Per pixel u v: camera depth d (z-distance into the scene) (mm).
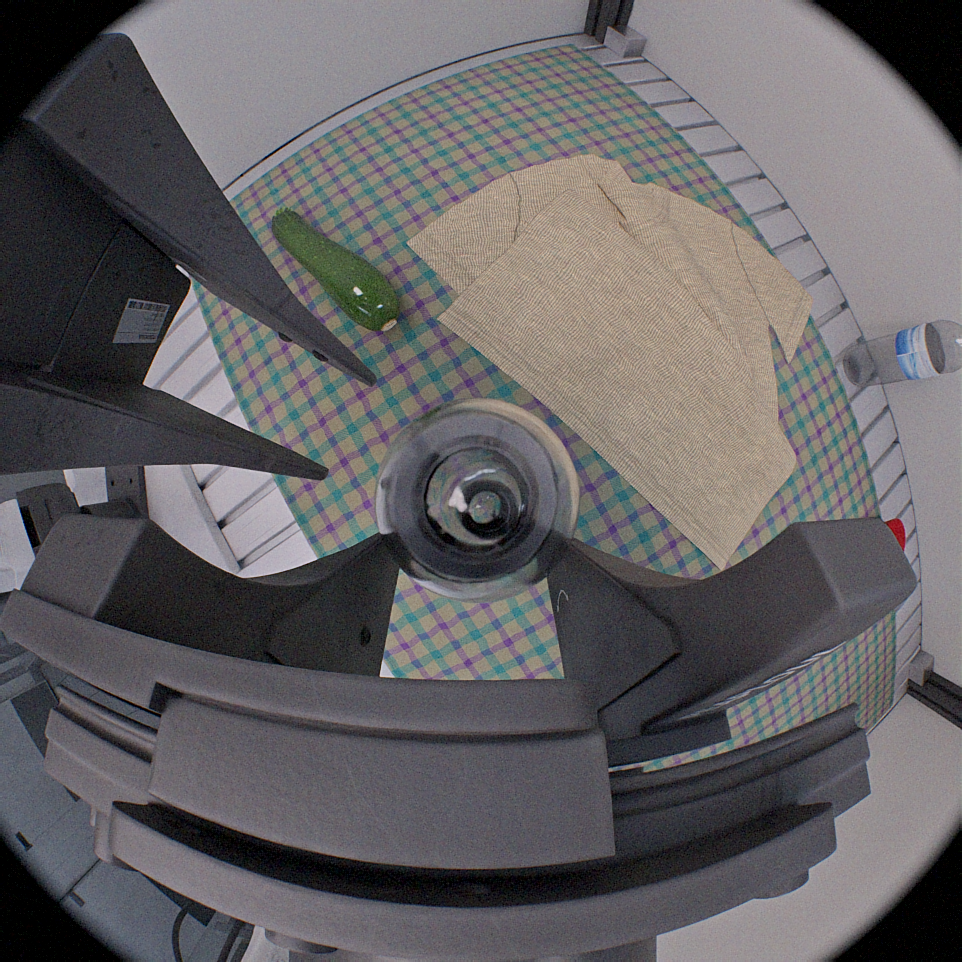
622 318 283
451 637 324
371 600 104
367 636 95
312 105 260
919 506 276
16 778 685
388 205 296
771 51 125
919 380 221
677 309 262
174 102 155
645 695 60
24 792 677
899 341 194
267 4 109
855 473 291
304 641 61
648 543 309
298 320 85
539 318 293
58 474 402
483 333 299
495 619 321
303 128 286
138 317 80
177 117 174
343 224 299
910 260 162
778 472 284
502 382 305
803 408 291
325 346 95
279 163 295
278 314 80
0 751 684
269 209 300
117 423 58
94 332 64
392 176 293
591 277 275
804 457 295
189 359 317
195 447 77
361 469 316
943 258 122
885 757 255
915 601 296
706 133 268
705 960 166
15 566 143
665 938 234
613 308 281
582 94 272
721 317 259
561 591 116
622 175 269
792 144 203
